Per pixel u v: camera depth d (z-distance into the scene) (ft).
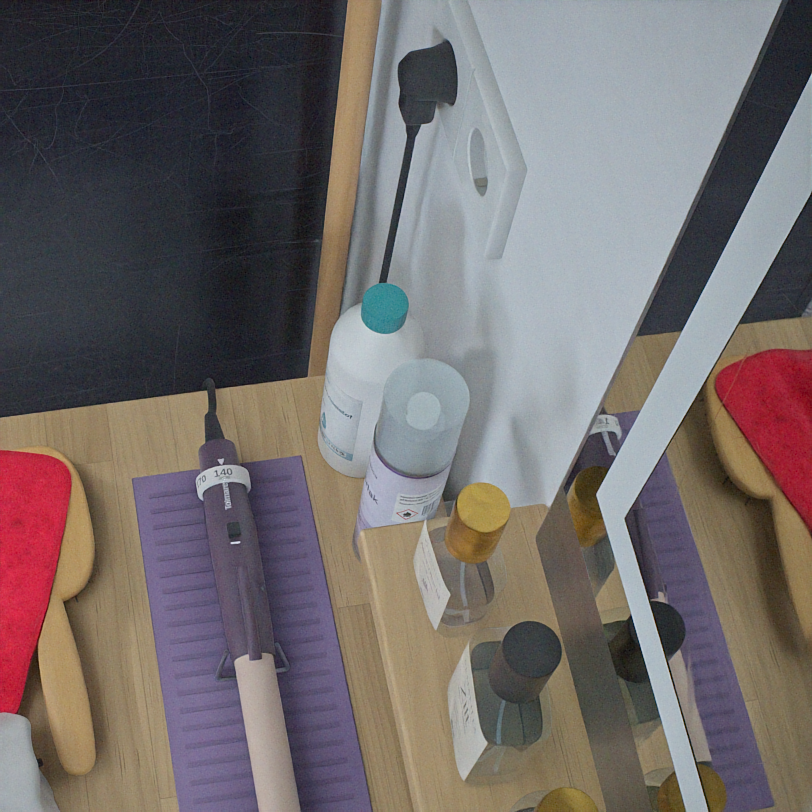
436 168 3.025
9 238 3.824
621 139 1.951
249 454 3.215
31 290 4.060
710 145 1.666
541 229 2.375
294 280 4.230
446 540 2.252
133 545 3.108
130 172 3.658
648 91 1.827
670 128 1.776
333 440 3.084
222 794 2.844
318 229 4.016
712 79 1.628
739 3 1.522
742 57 1.540
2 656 2.898
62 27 3.150
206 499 3.025
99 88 3.353
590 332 2.206
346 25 3.032
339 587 3.067
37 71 3.265
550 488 2.534
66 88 3.334
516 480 2.750
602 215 2.075
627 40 1.868
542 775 2.317
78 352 4.397
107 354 4.434
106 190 3.708
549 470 2.525
